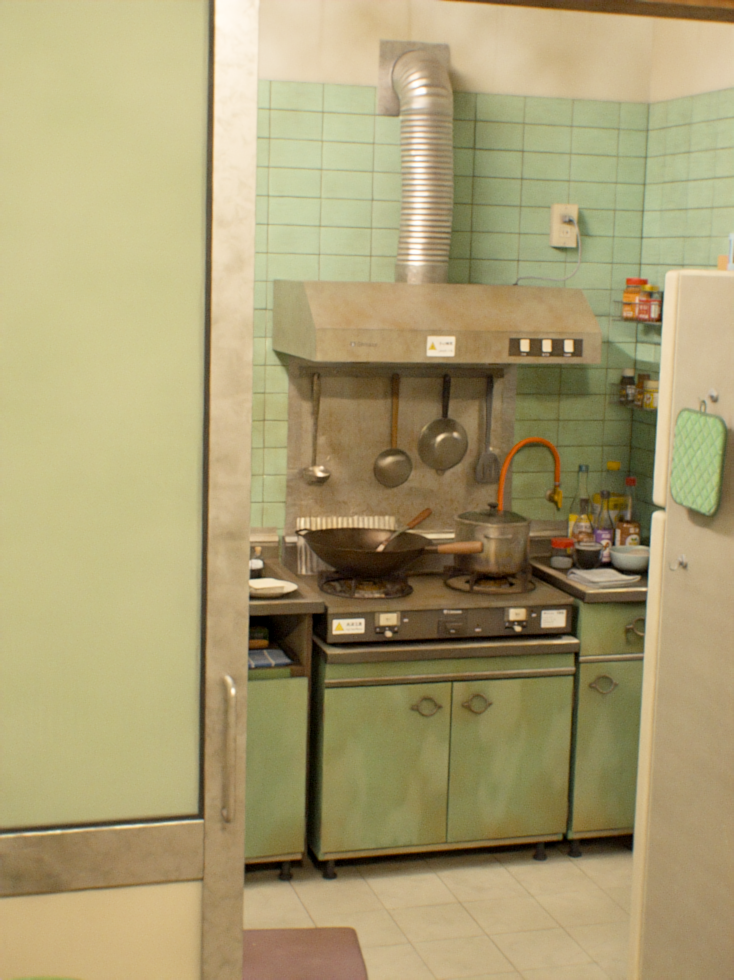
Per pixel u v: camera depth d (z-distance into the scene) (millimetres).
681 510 3006
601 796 4370
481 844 4307
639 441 4751
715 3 2126
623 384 4650
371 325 4006
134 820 2023
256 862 4332
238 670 2024
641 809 3190
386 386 4554
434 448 4550
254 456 4473
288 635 4289
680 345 3000
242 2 1898
